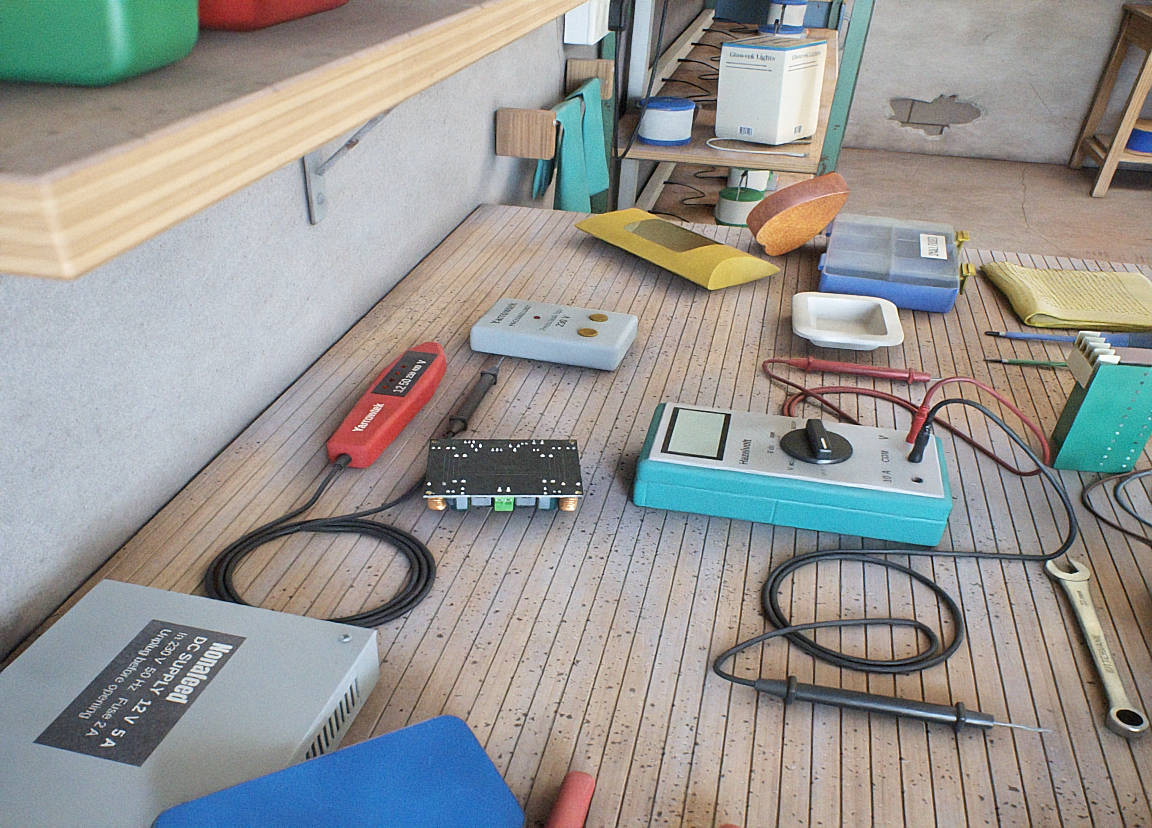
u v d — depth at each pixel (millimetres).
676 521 602
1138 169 4438
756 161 1681
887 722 466
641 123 1742
